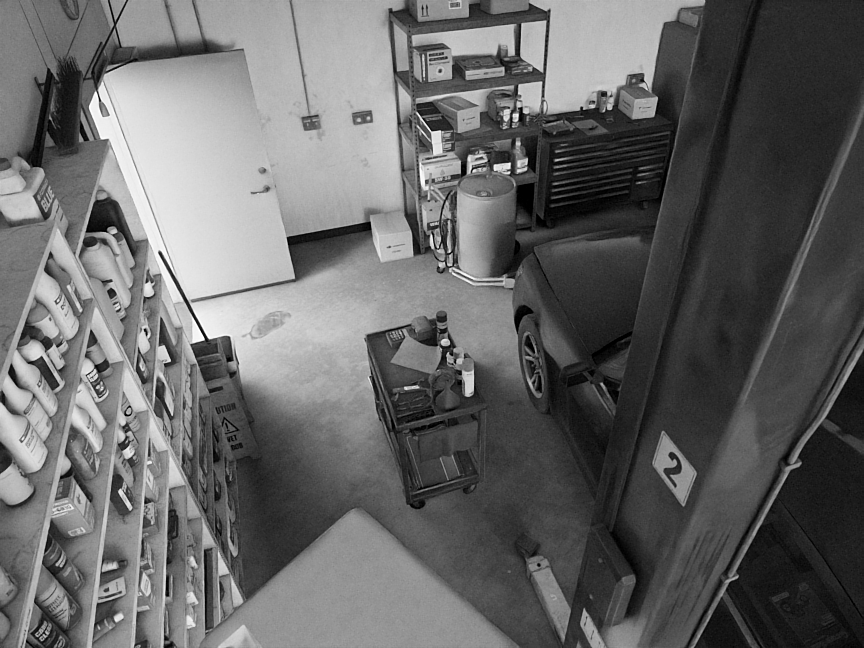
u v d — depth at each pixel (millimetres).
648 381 1069
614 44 5946
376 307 5286
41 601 1272
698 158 836
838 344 855
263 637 1869
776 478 1050
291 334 5029
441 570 3387
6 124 2290
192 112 4463
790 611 2640
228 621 1911
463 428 3164
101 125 4366
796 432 979
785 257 727
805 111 656
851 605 1836
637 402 1146
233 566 3209
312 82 5258
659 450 1106
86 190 2175
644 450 1160
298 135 5494
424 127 5178
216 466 3458
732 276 822
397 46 5304
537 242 6052
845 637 2547
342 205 6051
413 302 5329
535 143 5871
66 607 1332
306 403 4412
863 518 1993
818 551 1970
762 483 1055
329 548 2092
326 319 5173
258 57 5003
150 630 1824
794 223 703
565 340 3530
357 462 3986
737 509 1088
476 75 5144
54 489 1349
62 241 1765
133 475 1961
